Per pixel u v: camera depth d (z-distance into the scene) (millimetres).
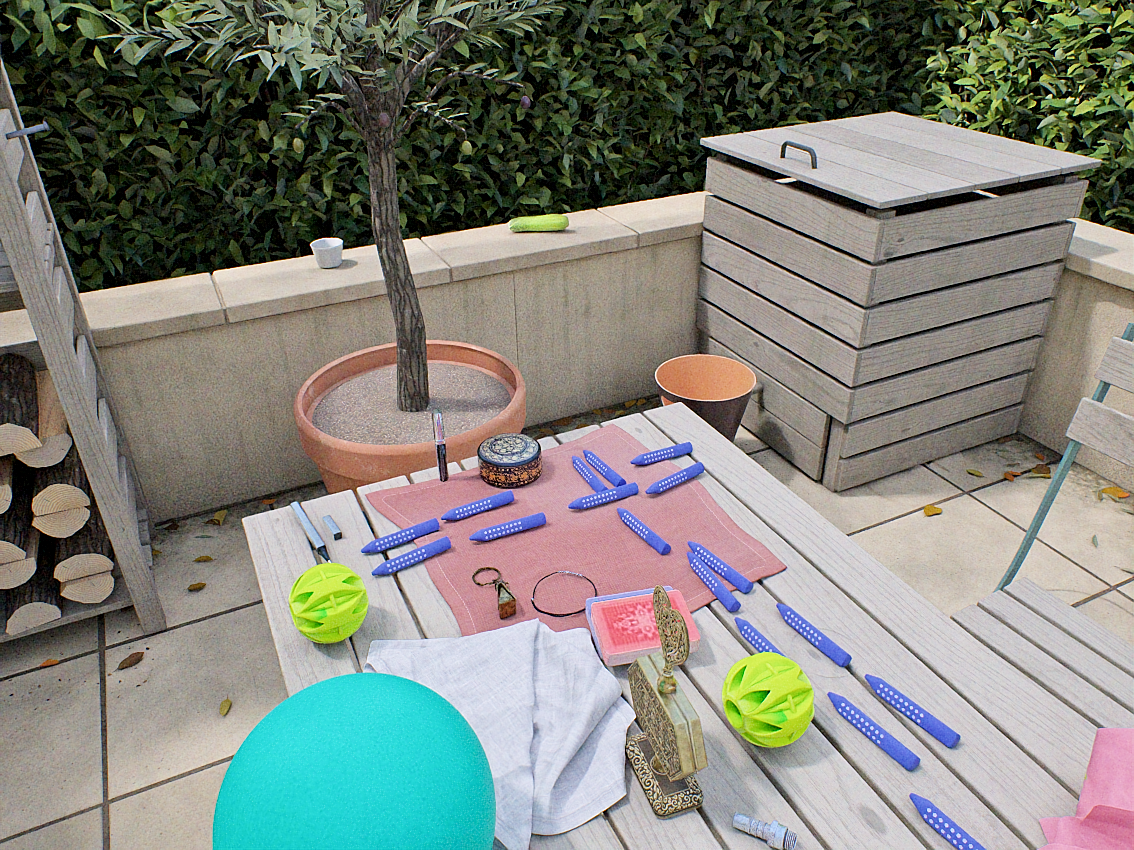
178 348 2026
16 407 1600
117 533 1724
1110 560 2004
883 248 1905
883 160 2111
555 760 679
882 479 2305
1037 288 2206
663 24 2551
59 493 1667
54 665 1792
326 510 1015
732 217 2337
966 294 2097
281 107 2257
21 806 1507
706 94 2880
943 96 2921
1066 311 2269
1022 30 2696
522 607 864
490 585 894
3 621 1776
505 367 1994
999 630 1180
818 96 3061
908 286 1995
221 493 2241
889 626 834
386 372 2047
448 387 1971
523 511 1002
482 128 2675
